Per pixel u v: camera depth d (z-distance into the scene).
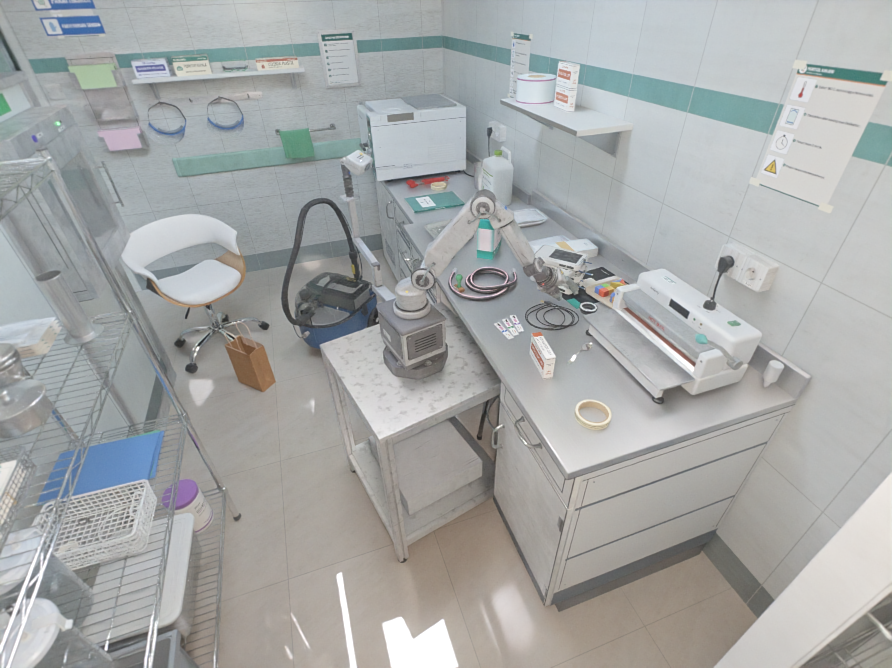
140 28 2.744
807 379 1.254
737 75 1.282
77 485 1.365
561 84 1.872
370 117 2.660
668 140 1.560
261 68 2.947
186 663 1.298
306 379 2.724
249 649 1.605
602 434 1.213
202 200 3.384
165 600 1.369
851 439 1.201
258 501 2.074
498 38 2.519
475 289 1.789
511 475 1.631
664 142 1.578
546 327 1.601
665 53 1.495
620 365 1.431
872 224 1.055
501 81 2.592
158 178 3.213
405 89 3.407
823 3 1.053
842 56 1.040
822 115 1.103
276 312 3.308
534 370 1.423
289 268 2.416
